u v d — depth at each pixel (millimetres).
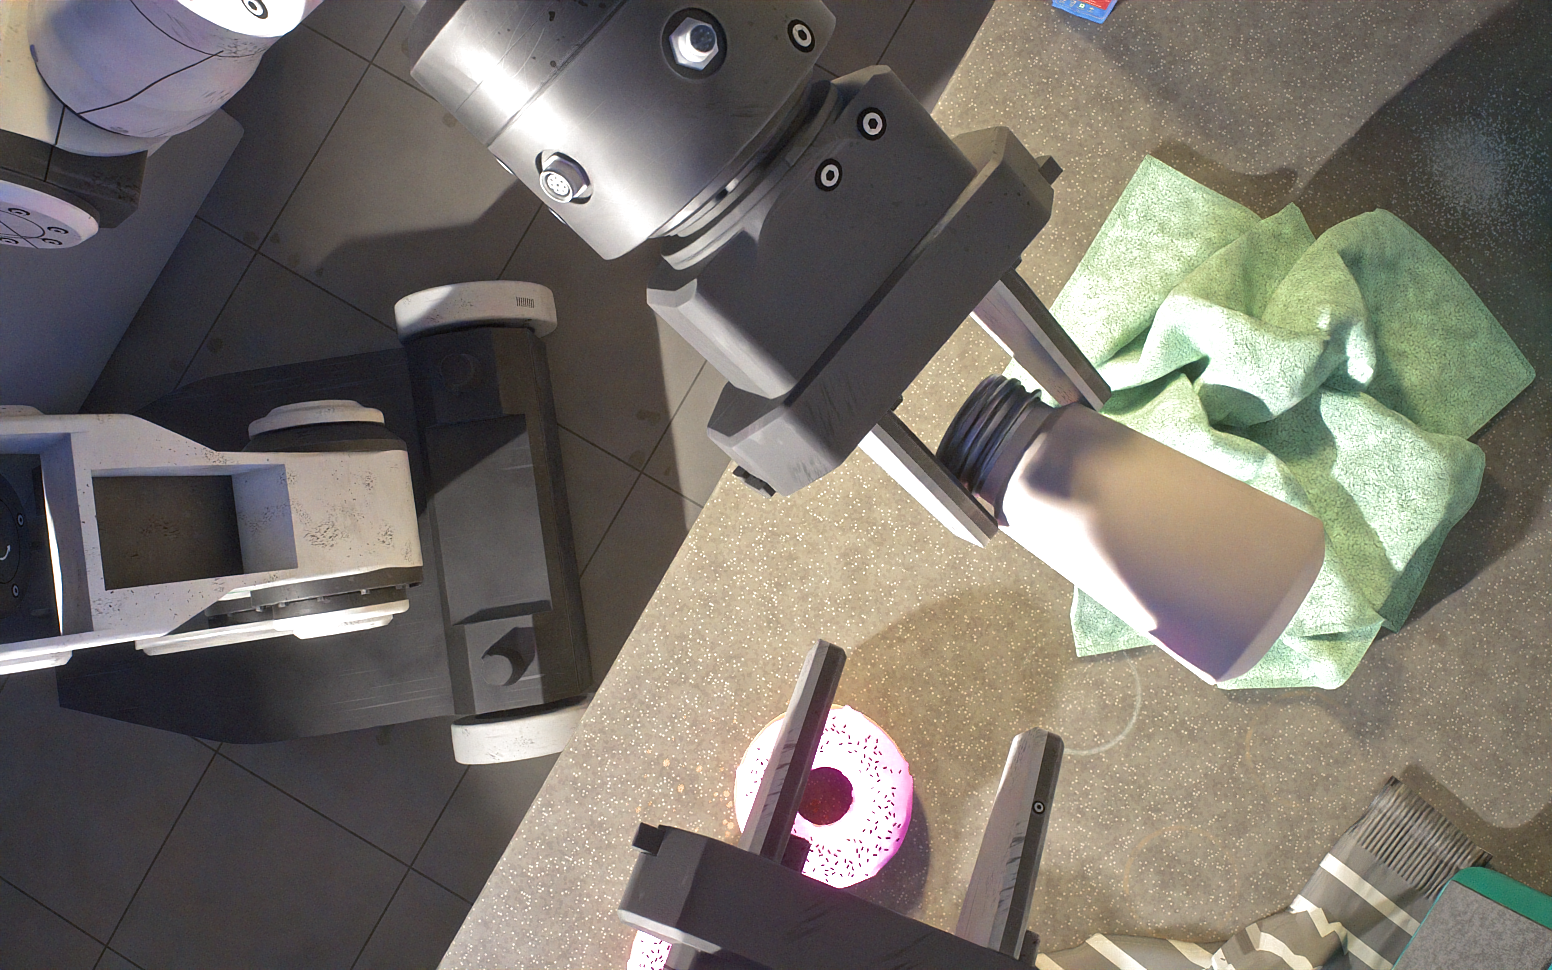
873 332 321
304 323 1668
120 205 453
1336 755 727
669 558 1646
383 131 1681
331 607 1015
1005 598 734
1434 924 683
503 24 271
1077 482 348
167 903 1628
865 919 292
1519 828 724
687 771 731
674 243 330
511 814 1630
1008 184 327
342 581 1005
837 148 309
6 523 800
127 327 1610
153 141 453
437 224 1674
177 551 920
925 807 728
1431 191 745
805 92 312
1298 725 729
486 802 1631
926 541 737
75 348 1525
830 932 290
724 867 291
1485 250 743
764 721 732
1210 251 727
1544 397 738
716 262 306
